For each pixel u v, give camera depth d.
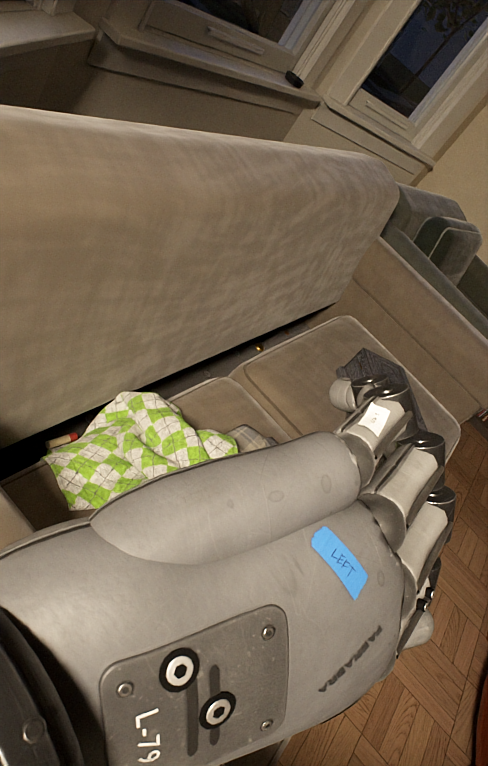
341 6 2.045
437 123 2.792
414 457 0.175
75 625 0.104
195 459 0.930
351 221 1.606
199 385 1.276
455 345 1.852
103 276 0.838
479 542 2.301
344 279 1.913
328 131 2.579
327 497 0.131
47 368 0.863
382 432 0.154
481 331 2.010
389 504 0.147
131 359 1.057
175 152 0.942
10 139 0.680
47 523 0.826
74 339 0.874
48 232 0.697
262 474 0.127
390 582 0.140
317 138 2.585
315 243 1.478
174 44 1.553
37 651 0.101
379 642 0.142
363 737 1.407
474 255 2.528
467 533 2.294
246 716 0.122
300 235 1.361
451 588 1.999
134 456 0.929
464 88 2.697
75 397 0.978
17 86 1.266
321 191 1.351
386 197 1.756
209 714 0.115
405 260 2.126
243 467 0.128
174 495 0.121
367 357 1.519
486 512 2.494
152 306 1.003
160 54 1.481
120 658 0.106
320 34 2.096
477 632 1.922
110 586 0.108
